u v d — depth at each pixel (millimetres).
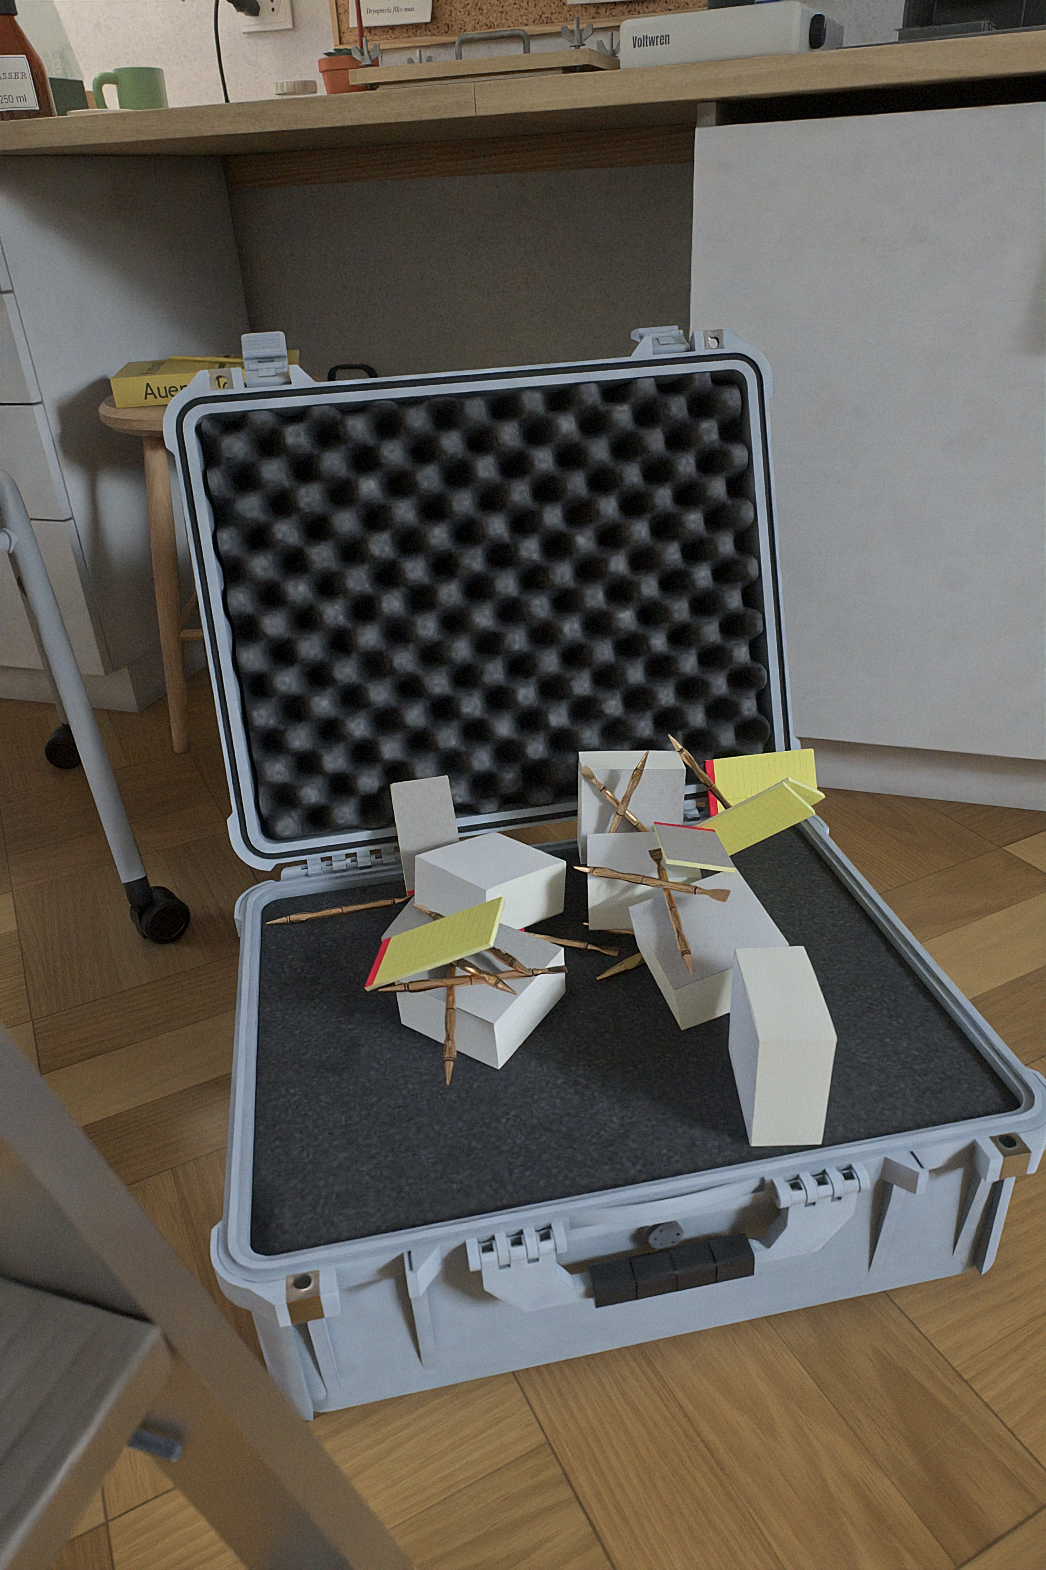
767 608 979
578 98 999
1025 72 892
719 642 985
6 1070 292
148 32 1660
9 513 1036
